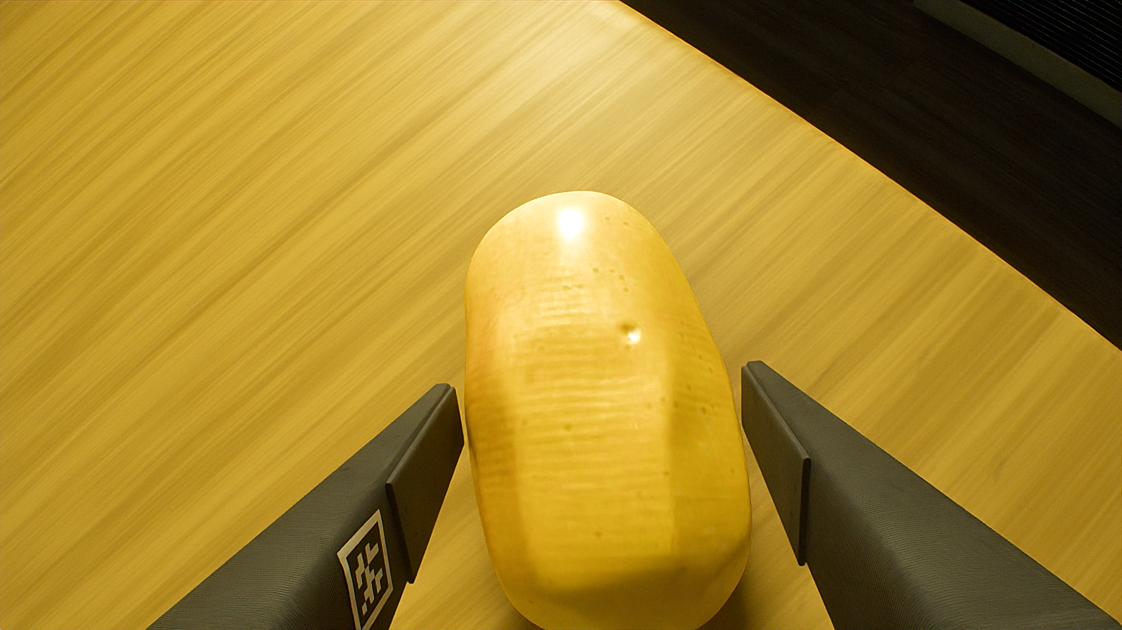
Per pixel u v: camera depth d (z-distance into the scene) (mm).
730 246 184
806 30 1345
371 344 199
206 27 295
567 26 236
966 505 143
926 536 65
